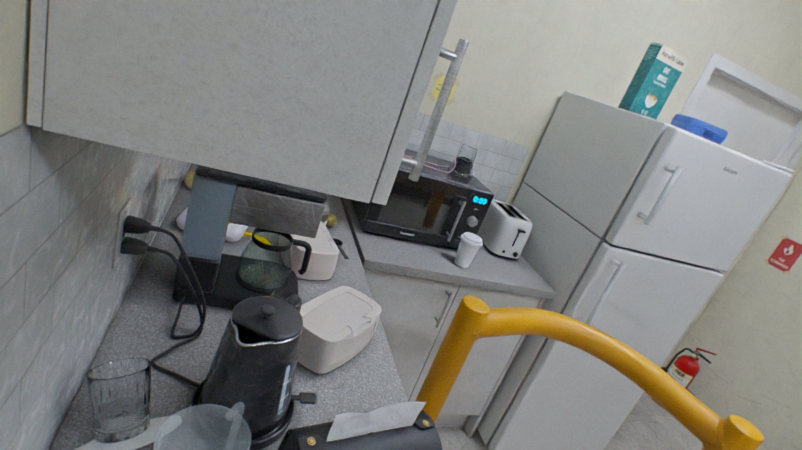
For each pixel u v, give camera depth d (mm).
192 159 421
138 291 1015
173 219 1349
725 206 1764
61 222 508
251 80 404
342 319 1024
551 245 1999
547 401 2016
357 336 1010
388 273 1644
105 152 617
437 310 1787
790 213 2865
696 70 2308
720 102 2538
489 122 2125
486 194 1801
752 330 2931
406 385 1928
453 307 1803
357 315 1057
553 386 1979
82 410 721
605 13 2039
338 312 1045
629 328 1942
